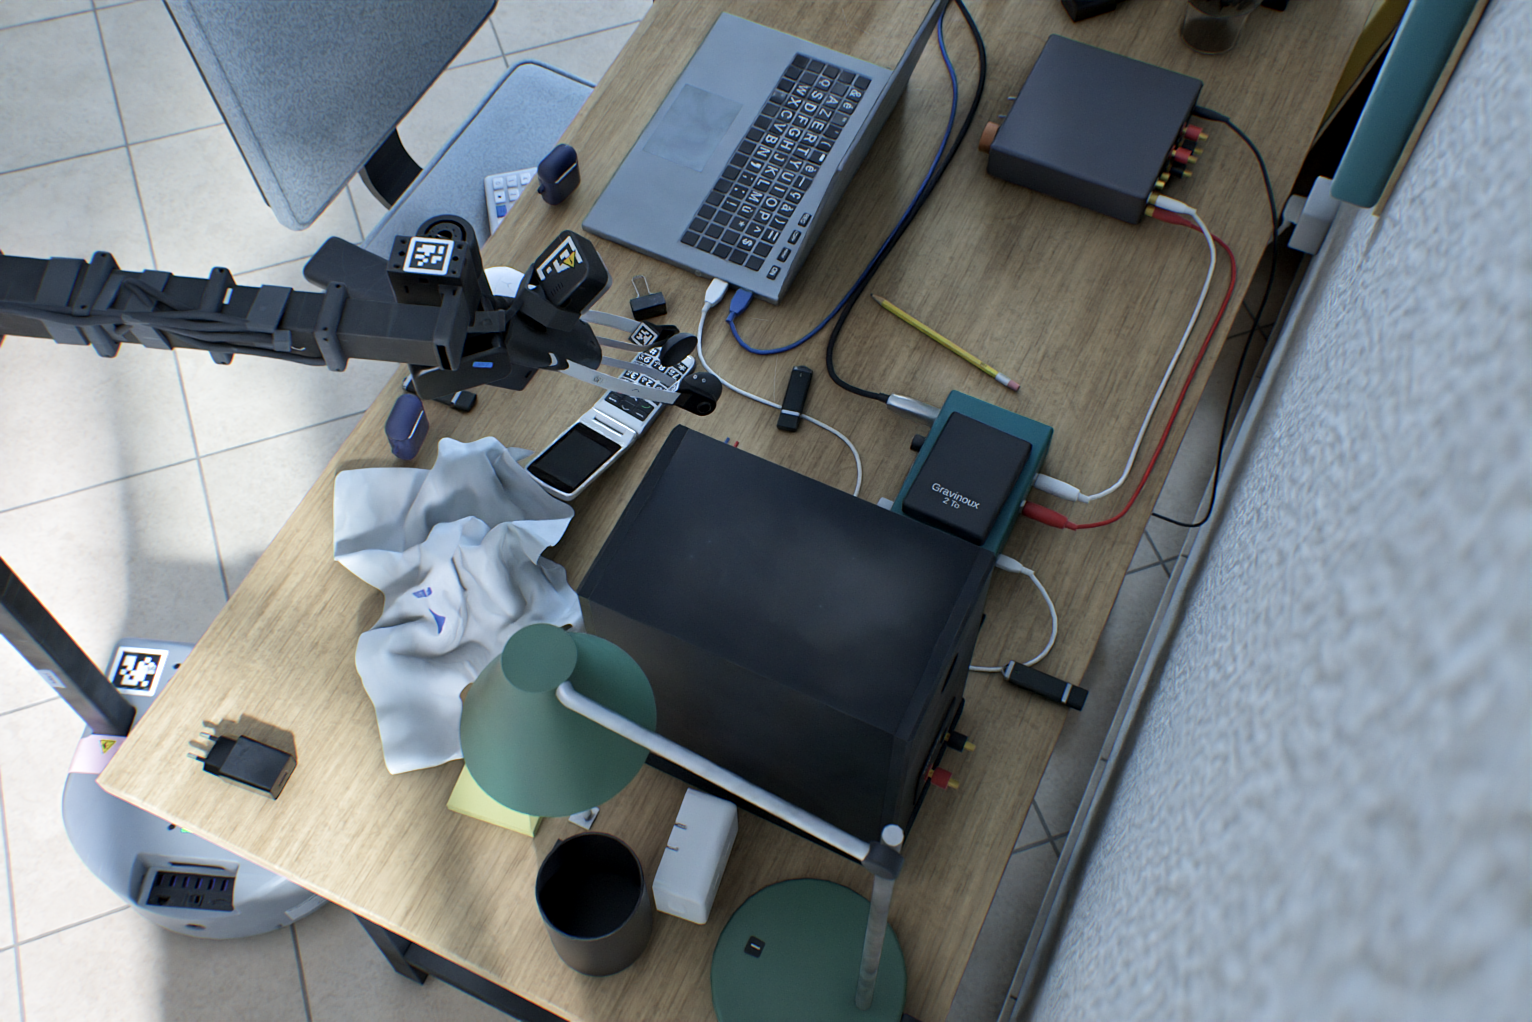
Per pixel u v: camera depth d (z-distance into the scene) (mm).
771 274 1606
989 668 1406
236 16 1670
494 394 1558
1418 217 758
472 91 2750
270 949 2042
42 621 1783
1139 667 2132
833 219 1659
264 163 1797
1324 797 347
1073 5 1777
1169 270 1621
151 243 2594
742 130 1701
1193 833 593
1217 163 1687
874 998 1250
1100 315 1595
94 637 2256
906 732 1084
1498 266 426
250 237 2599
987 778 1360
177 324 1138
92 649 2247
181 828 1952
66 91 2751
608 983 1282
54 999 2019
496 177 2031
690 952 1292
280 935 2050
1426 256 634
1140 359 1569
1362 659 371
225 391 2454
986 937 2035
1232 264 1616
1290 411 1142
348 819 1350
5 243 2595
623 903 1308
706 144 1692
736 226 1639
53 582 2299
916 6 1805
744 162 1680
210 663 1422
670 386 1419
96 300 1153
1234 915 409
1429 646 302
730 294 1614
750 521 1165
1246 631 723
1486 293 426
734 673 1124
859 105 1716
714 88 1731
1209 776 619
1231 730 606
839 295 1612
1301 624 520
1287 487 847
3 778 2159
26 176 2661
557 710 959
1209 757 651
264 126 1765
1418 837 250
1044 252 1634
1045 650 1411
